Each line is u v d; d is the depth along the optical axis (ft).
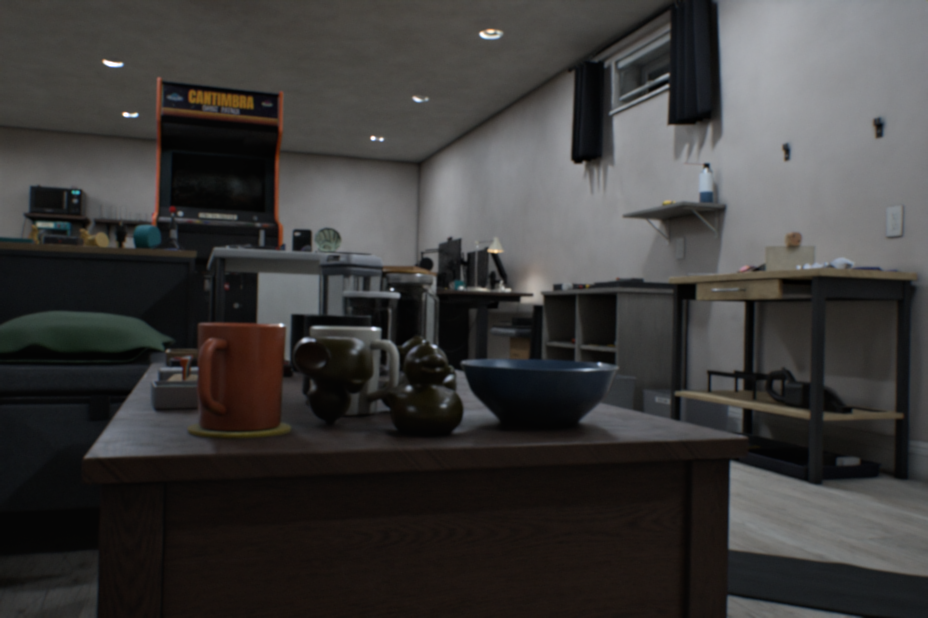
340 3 15.010
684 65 13.452
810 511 7.646
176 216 14.254
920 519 7.434
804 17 11.333
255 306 14.337
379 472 2.166
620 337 13.318
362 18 15.746
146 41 17.411
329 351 2.483
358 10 15.335
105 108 23.358
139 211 27.292
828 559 6.095
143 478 1.967
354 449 2.145
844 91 10.594
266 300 12.494
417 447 2.202
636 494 2.490
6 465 5.636
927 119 9.379
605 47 16.183
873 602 5.118
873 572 5.749
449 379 2.995
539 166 19.932
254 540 2.111
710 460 2.556
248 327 2.305
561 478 2.405
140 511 2.001
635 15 15.248
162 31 16.759
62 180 26.518
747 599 5.169
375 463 2.158
